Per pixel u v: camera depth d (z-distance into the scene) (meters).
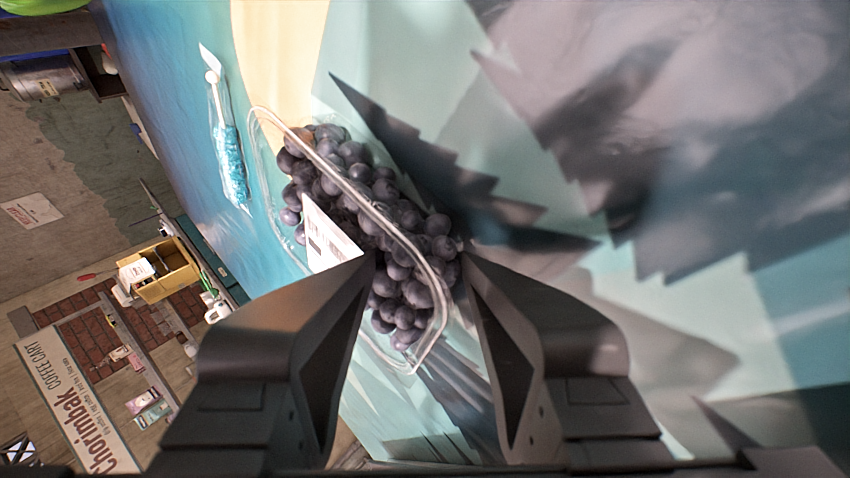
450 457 0.335
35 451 2.503
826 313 0.079
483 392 0.218
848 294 0.074
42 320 2.878
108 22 0.434
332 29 0.148
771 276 0.083
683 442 0.126
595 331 0.073
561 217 0.115
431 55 0.119
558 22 0.087
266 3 0.172
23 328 2.801
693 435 0.122
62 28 0.515
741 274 0.087
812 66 0.062
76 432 1.929
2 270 2.637
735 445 0.112
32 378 1.979
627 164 0.093
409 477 0.058
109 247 3.215
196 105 0.343
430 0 0.109
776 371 0.092
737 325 0.093
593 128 0.094
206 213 0.637
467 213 0.146
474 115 0.119
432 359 0.248
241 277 0.735
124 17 0.369
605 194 0.101
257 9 0.181
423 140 0.143
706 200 0.084
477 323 0.123
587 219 0.109
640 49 0.079
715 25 0.068
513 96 0.106
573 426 0.062
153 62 0.377
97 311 3.044
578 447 0.060
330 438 0.098
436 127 0.134
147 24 0.325
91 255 3.136
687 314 0.102
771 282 0.083
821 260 0.075
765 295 0.085
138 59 0.418
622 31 0.079
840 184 0.067
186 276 2.287
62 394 1.990
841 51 0.059
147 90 0.469
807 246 0.075
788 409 0.095
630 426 0.062
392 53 0.131
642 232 0.099
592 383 0.070
